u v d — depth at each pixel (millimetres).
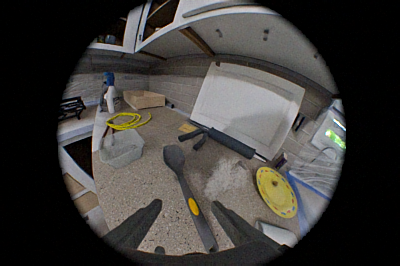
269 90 291
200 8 93
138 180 153
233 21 121
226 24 141
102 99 399
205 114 481
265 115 321
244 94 353
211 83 431
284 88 251
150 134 315
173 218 112
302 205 132
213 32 197
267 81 285
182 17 137
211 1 70
